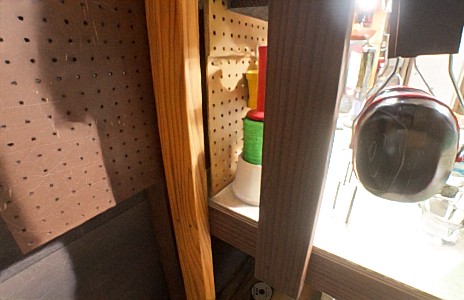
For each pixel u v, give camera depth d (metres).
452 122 0.153
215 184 0.465
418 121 0.158
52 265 0.400
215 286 1.040
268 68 0.256
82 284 0.461
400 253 0.324
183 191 0.440
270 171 0.302
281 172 0.292
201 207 0.450
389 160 0.173
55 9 0.260
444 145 0.153
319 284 0.368
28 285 0.369
